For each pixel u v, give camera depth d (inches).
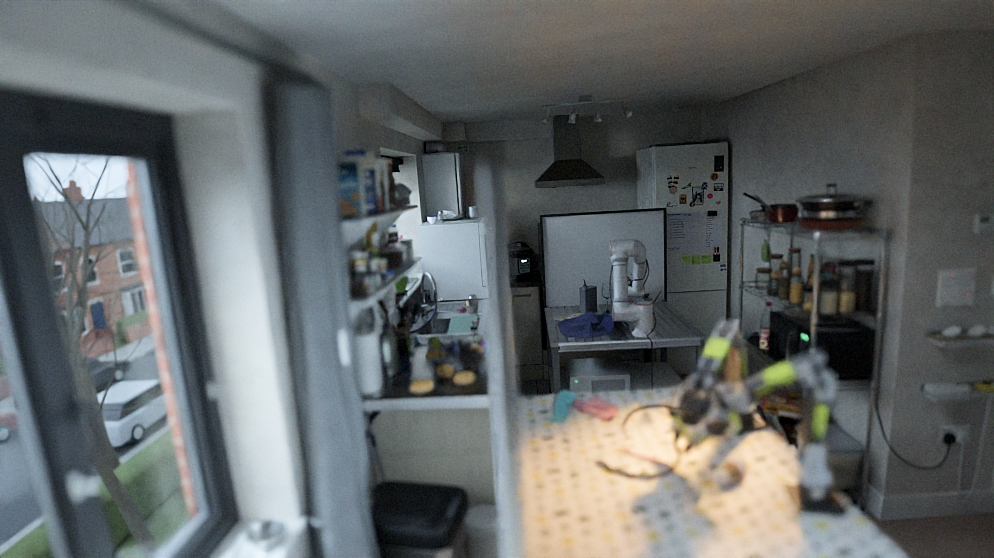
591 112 185.42
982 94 88.44
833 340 101.72
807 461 59.90
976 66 87.65
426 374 101.59
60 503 42.47
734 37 86.14
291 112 63.58
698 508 62.39
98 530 46.47
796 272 108.77
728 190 173.61
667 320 150.36
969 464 100.95
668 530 58.94
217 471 65.51
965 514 102.24
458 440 103.20
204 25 53.26
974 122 89.35
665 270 169.85
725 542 56.27
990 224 90.94
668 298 176.92
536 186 182.69
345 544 69.85
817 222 100.50
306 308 66.46
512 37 78.72
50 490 41.86
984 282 94.34
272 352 64.77
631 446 77.81
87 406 44.06
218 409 65.82
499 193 40.33
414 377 100.40
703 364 72.90
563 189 201.11
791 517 59.37
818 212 100.68
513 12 66.61
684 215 171.69
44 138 43.27
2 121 38.76
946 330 93.76
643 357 187.50
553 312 167.33
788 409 120.24
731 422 61.21
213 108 59.23
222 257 62.73
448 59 90.46
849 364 102.48
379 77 101.62
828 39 90.43
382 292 88.32
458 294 161.56
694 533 58.10
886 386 100.80
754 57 103.49
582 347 135.11
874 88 99.28
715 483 67.10
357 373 73.36
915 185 91.72
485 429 102.56
